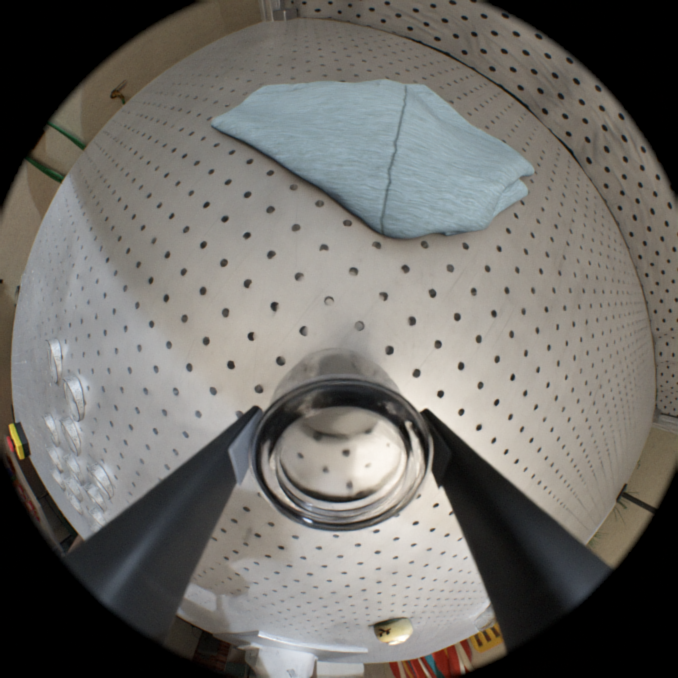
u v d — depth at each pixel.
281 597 0.159
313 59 0.156
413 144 0.122
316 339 0.159
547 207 0.170
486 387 0.166
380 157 0.124
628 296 0.182
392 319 0.162
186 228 0.157
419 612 0.169
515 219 0.167
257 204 0.157
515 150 0.162
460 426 0.165
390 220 0.135
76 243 0.144
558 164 0.173
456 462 0.059
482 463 0.053
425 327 0.163
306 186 0.158
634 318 0.185
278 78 0.155
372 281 0.161
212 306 0.156
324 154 0.128
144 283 0.152
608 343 0.177
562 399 0.171
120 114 0.140
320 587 0.161
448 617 0.174
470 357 0.165
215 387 0.156
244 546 0.157
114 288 0.150
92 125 0.303
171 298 0.154
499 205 0.155
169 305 0.154
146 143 0.148
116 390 0.151
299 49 0.155
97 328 0.149
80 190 0.141
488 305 0.165
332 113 0.132
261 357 0.158
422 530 0.165
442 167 0.124
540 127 0.172
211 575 0.155
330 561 0.161
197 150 0.153
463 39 0.112
